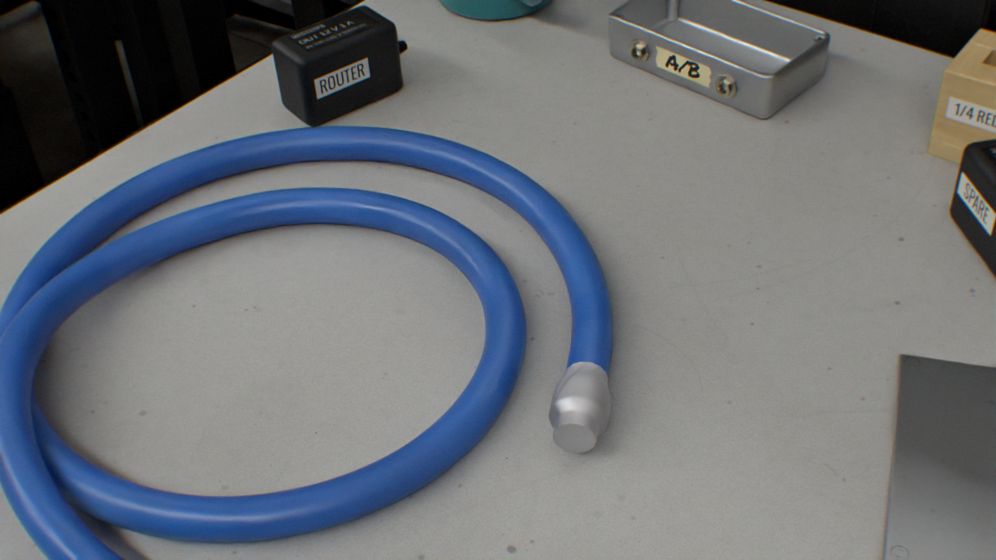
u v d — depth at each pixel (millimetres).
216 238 602
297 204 603
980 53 611
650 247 588
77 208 635
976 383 503
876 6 744
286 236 608
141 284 586
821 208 604
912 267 567
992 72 597
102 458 503
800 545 453
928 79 687
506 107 686
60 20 1265
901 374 509
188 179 631
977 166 555
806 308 550
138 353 550
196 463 499
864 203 605
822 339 534
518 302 540
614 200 617
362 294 572
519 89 700
